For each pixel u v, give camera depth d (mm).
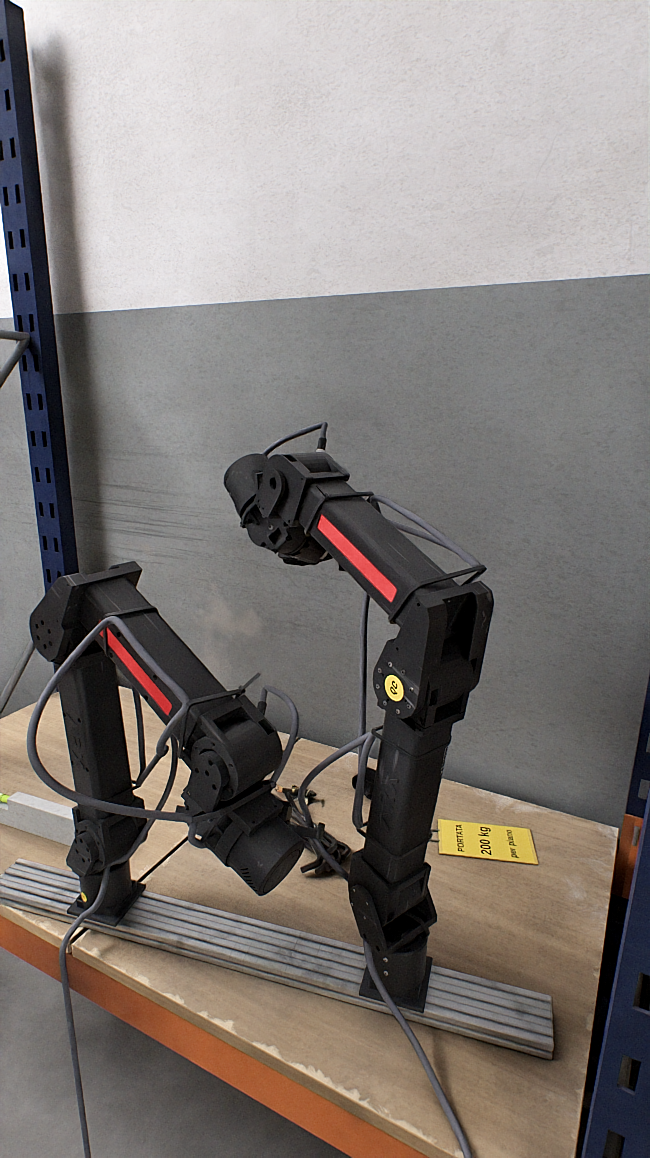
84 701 703
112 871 779
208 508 1272
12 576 1618
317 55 964
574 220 861
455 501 1033
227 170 1077
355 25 929
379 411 1056
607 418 901
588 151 835
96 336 1298
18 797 977
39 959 825
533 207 880
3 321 1411
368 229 992
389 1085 623
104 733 726
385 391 1043
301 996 714
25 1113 1064
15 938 841
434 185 932
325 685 1245
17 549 1582
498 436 977
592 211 849
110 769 738
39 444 1348
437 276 961
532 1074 634
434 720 582
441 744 608
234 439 1203
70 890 838
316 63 967
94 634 602
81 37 1145
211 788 569
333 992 710
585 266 869
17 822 978
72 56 1163
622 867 972
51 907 810
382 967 681
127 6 1089
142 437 1307
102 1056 1157
